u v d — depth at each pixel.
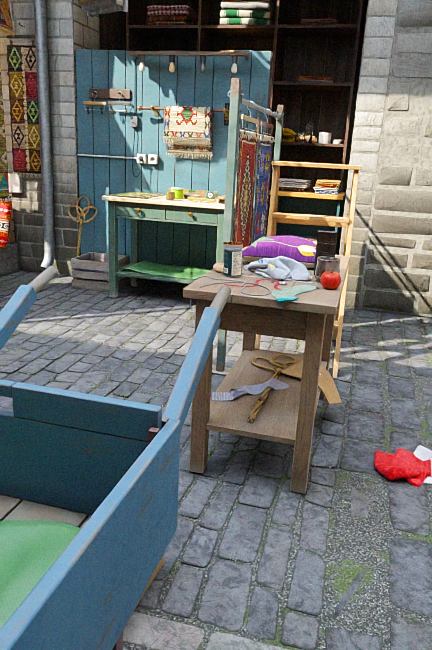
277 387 2.305
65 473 0.984
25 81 4.530
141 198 4.013
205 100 4.244
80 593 0.629
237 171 2.721
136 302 4.232
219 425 1.970
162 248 4.671
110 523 0.690
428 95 3.829
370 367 3.166
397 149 3.975
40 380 2.757
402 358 3.337
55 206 4.817
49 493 1.006
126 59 4.317
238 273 2.001
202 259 4.604
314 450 2.240
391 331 3.846
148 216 4.063
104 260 4.811
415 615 1.451
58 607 0.580
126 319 3.804
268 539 1.703
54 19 4.372
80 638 0.644
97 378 2.818
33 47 4.431
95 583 0.667
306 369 1.807
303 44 5.074
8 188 4.705
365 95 3.934
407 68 3.813
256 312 1.811
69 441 0.962
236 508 1.845
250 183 3.128
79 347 3.232
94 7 4.097
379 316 4.216
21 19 4.442
